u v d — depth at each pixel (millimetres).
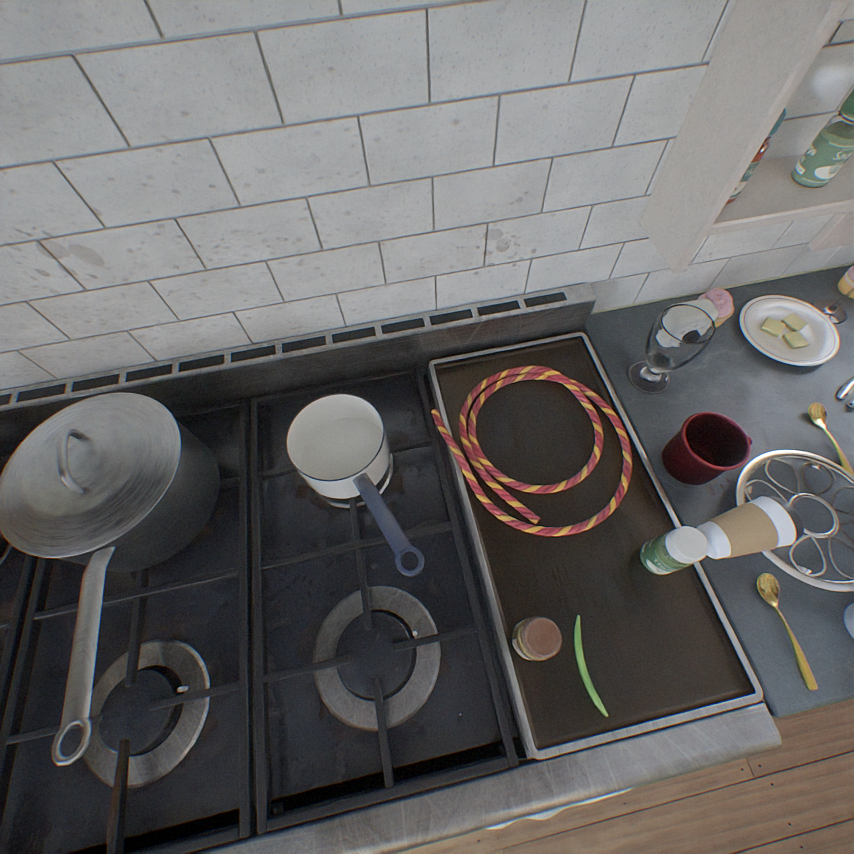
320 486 597
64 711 395
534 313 705
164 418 570
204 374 665
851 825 1136
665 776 488
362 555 599
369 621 557
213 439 739
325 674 565
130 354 656
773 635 544
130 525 504
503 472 652
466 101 451
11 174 422
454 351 749
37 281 524
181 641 591
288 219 522
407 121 456
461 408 697
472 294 699
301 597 614
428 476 695
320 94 419
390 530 514
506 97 456
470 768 483
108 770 524
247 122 426
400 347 708
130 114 401
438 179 519
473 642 580
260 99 412
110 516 503
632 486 635
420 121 459
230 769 523
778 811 1154
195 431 748
